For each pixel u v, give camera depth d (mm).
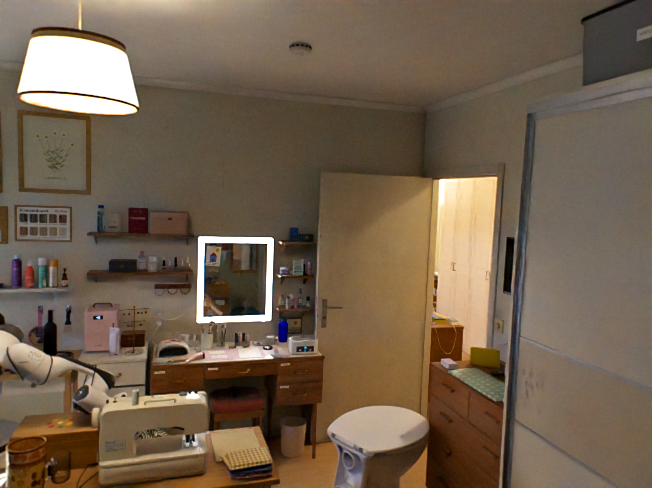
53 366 2045
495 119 3262
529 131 2075
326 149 3904
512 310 2137
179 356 3359
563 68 2710
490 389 2606
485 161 3354
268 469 2034
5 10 2301
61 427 2071
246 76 3295
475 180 6236
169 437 2137
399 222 3963
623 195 1656
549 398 1956
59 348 3481
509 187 3119
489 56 2660
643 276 1586
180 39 2578
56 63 1529
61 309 3462
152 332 3648
